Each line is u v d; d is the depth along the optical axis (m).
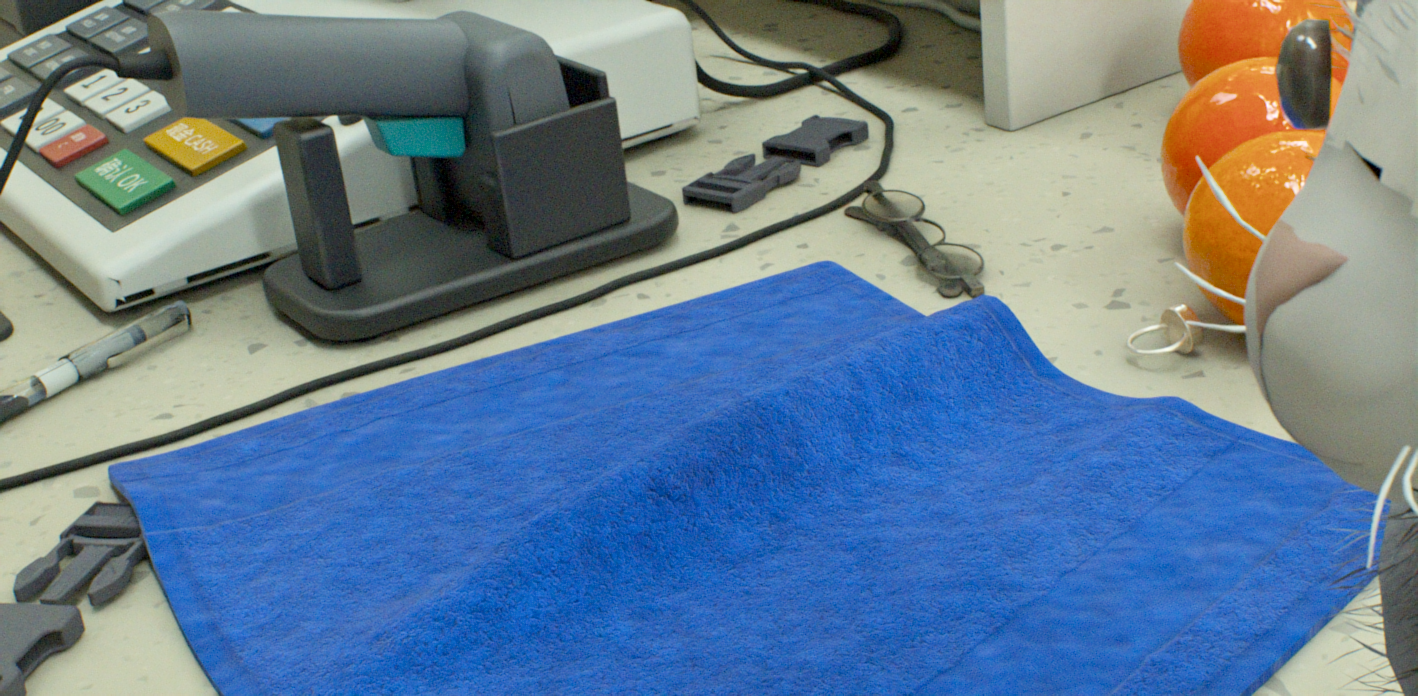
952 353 0.625
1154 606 0.512
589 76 0.765
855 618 0.521
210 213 0.787
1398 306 0.228
